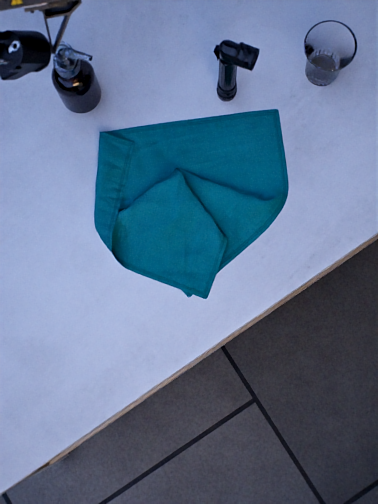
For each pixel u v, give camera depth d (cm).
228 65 92.0
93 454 170.9
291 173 101.6
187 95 104.0
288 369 173.2
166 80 104.5
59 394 97.1
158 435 171.2
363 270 176.9
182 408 172.2
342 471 168.8
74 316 98.9
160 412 172.2
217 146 102.5
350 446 169.8
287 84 103.9
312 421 170.9
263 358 173.8
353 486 168.2
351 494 167.9
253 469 169.4
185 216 99.7
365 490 168.0
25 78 105.1
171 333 98.1
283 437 170.5
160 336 98.1
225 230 100.3
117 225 100.1
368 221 100.2
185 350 97.7
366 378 172.4
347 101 103.3
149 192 100.4
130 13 106.4
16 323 98.9
